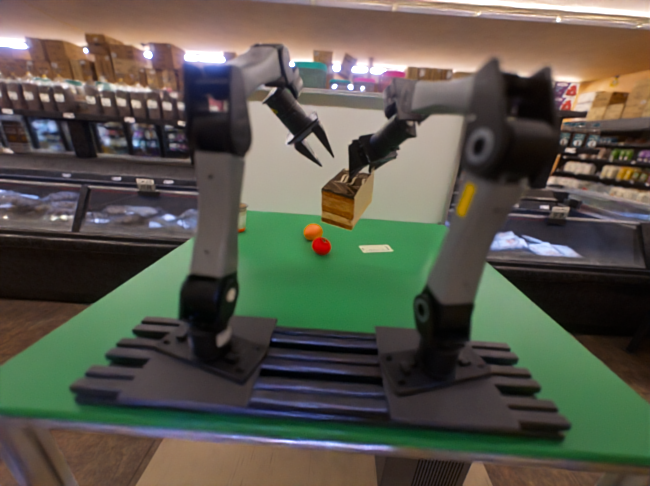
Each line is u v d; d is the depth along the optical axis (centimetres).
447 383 40.9
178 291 67.5
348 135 124.5
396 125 54.2
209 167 38.0
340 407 37.5
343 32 482.7
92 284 175.8
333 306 65.8
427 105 40.9
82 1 429.3
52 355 47.0
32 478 46.6
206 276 40.8
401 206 136.3
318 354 46.2
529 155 26.9
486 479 85.1
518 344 57.3
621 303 174.1
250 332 49.4
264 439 40.5
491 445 37.7
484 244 34.7
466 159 30.8
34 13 493.9
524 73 664.5
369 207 137.1
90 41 529.6
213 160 37.6
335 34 494.8
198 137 37.3
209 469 82.9
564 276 163.2
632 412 43.8
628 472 40.4
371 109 120.1
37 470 46.7
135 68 548.8
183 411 38.9
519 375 45.2
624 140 579.0
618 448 38.3
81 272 171.8
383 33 474.7
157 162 241.8
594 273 163.8
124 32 564.8
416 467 74.4
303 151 65.3
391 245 106.3
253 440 40.5
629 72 599.1
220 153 40.1
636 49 468.1
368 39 508.5
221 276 39.4
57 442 106.1
